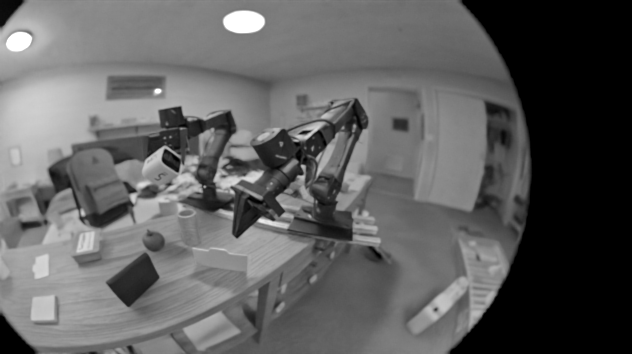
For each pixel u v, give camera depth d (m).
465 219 0.971
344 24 1.110
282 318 0.683
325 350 0.402
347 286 0.839
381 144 3.694
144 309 0.201
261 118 3.902
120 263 0.315
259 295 0.406
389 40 1.102
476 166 0.965
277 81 3.686
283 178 0.333
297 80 3.297
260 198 0.289
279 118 3.886
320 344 0.451
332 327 0.547
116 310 0.178
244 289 0.280
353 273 0.948
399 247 1.072
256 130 3.868
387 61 1.663
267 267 0.343
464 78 0.763
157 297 0.238
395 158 3.445
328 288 0.864
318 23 1.214
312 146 0.366
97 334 0.106
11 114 0.778
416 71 1.470
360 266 1.001
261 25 1.347
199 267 0.343
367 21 0.916
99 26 0.825
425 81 1.412
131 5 0.715
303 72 2.972
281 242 0.438
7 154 0.846
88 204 0.633
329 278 0.957
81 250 0.285
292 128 0.331
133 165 1.505
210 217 0.595
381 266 0.928
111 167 0.825
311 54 2.082
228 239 0.462
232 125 0.751
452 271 0.481
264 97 3.845
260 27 1.440
